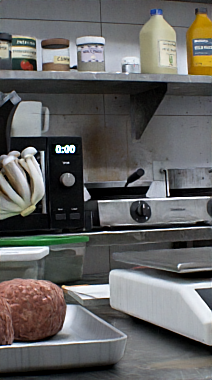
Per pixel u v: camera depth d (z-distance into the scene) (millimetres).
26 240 1087
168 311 634
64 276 1120
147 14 3199
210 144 3285
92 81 2771
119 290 758
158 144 3200
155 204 2616
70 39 3078
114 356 533
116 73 2769
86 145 3090
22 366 519
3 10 2985
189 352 578
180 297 608
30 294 623
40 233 2514
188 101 3254
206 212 2676
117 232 2452
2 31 2982
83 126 3088
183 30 3256
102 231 2484
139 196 2690
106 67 3129
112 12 3145
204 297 596
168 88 3012
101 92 3061
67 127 3065
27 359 519
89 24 3108
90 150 3095
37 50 3030
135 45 3176
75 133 3076
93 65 2767
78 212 2480
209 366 526
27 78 2654
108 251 3111
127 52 3163
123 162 3144
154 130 3195
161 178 3195
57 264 1108
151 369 525
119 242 2453
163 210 2622
